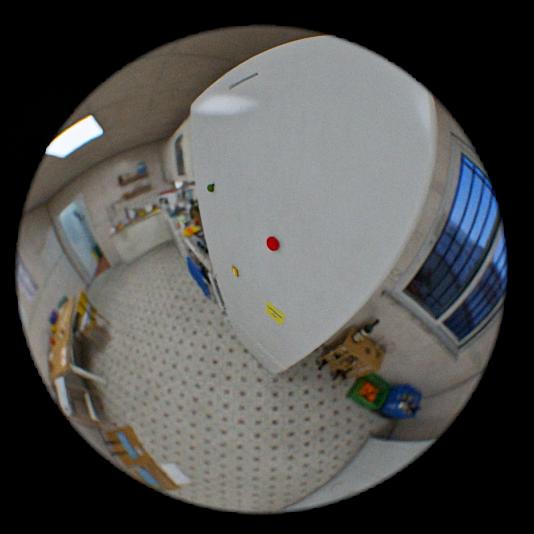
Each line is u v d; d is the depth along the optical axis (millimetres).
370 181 101
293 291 300
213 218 426
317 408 852
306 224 198
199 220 1443
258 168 204
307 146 128
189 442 483
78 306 613
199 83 344
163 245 2788
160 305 1696
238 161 225
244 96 116
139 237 2195
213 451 457
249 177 230
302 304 297
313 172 146
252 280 423
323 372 1149
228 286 643
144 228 2197
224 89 116
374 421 528
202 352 1304
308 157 137
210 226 476
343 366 960
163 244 2776
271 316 446
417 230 379
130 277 2053
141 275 2113
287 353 520
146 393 777
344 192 132
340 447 410
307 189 167
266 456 460
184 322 1555
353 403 804
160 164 2027
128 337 1225
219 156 253
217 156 258
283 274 299
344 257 175
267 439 627
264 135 156
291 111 104
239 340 1366
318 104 77
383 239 121
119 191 1648
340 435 539
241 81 89
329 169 129
